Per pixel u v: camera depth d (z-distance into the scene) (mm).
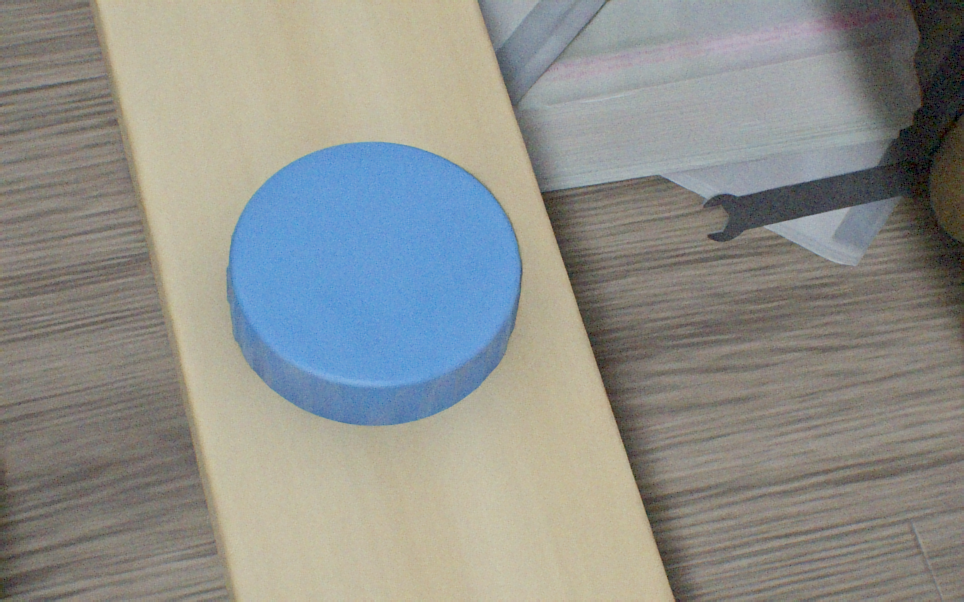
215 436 378
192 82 412
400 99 413
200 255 394
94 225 719
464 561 370
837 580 679
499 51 711
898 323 723
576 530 374
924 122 742
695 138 713
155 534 670
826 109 713
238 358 385
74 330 701
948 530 690
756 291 725
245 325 375
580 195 738
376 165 390
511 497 376
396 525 373
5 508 671
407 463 378
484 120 412
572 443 382
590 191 739
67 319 702
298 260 380
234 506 372
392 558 370
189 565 666
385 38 419
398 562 369
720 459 696
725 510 687
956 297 730
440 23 422
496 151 409
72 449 681
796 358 715
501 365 388
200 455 380
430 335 375
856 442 702
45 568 663
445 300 378
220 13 419
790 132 711
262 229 382
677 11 734
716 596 674
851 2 730
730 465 695
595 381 388
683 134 713
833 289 728
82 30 755
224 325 388
